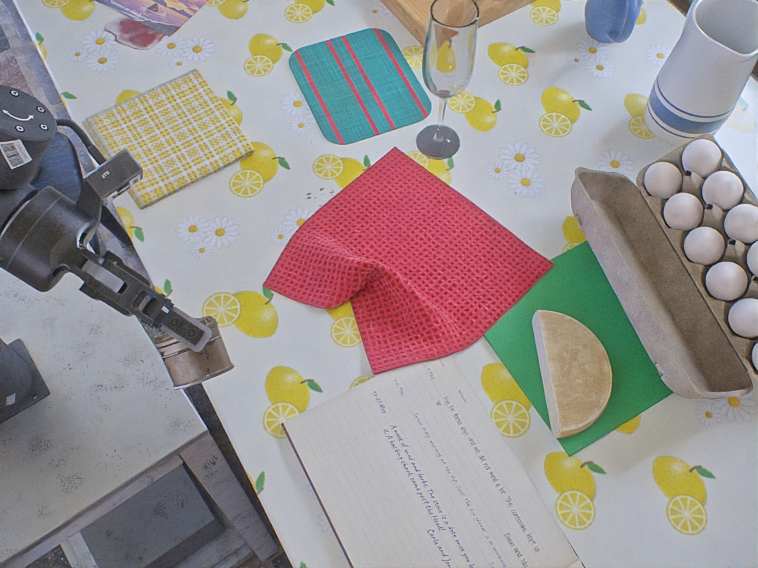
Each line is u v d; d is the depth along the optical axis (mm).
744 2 881
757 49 835
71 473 770
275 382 816
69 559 1310
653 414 804
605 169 964
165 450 783
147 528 1229
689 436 792
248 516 1138
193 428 795
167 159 952
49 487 763
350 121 995
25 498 757
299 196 937
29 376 809
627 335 844
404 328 844
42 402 807
